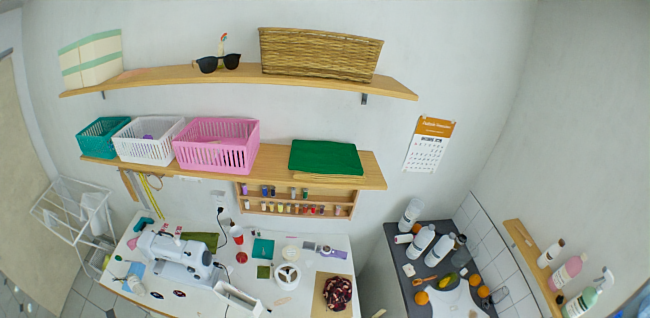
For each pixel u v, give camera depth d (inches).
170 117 29.77
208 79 19.42
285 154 32.72
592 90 12.41
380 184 29.06
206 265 29.40
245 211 40.82
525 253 21.43
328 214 43.21
